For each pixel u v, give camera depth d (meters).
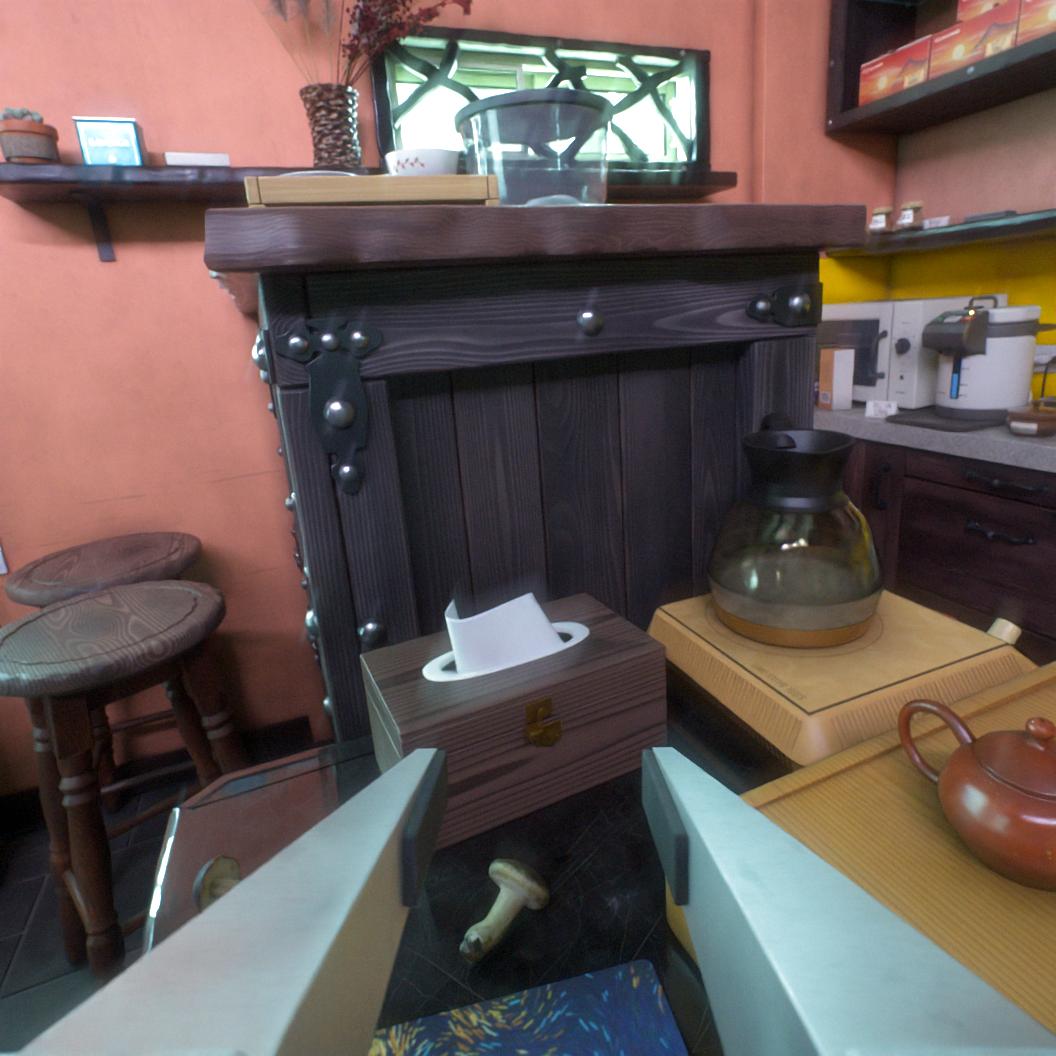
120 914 1.308
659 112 1.799
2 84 1.275
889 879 0.326
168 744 1.661
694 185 1.669
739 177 1.933
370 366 0.548
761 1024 0.063
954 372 1.591
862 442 1.754
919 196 2.033
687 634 0.602
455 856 0.443
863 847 0.346
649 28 1.733
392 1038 0.329
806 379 0.729
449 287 0.558
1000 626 0.572
